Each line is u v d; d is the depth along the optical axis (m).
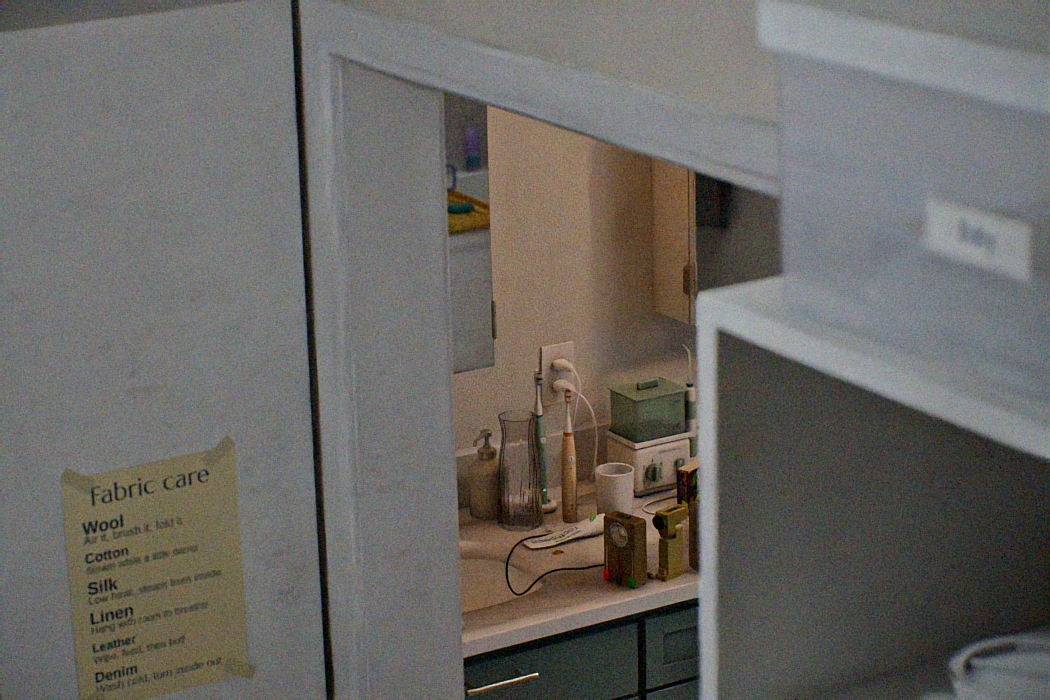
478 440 4.819
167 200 2.950
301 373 3.088
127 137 2.907
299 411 3.098
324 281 3.020
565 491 4.825
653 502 4.931
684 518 4.566
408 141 2.994
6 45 2.811
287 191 3.023
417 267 3.039
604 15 2.454
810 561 1.859
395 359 3.053
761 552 1.834
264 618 3.140
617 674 4.550
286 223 3.032
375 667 3.139
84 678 3.036
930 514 1.906
